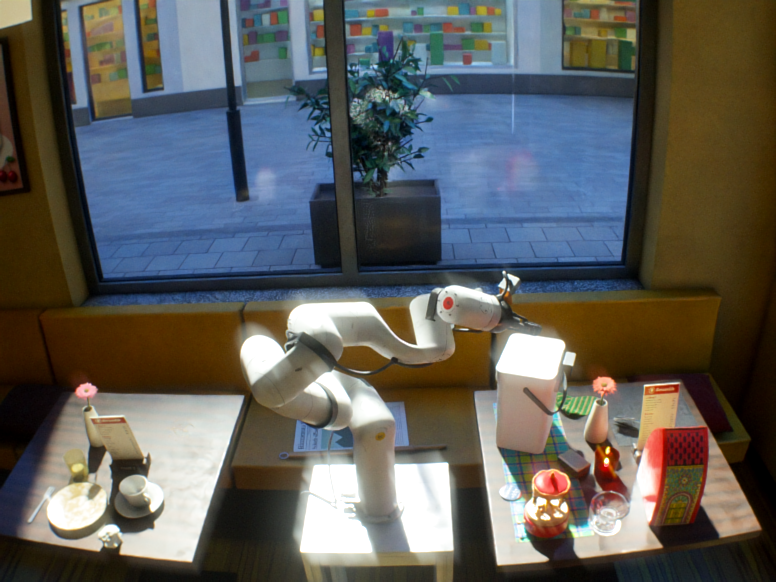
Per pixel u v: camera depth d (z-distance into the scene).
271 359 1.174
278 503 2.221
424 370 2.477
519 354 1.683
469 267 2.599
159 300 2.554
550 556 1.382
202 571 2.201
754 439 2.571
